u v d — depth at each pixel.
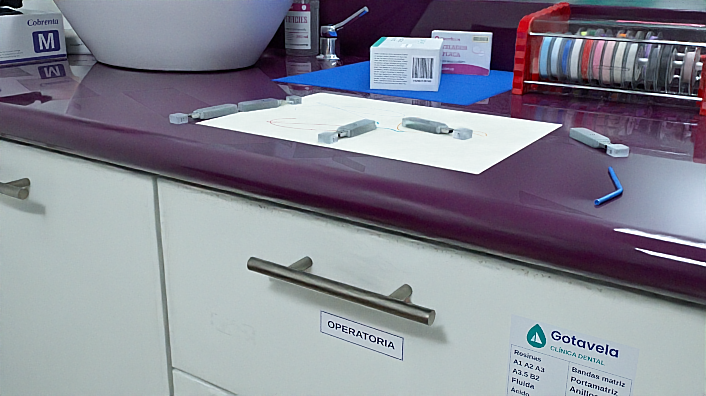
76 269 0.794
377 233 0.553
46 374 0.893
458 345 0.539
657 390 0.463
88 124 0.692
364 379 0.601
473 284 0.518
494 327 0.518
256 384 0.679
